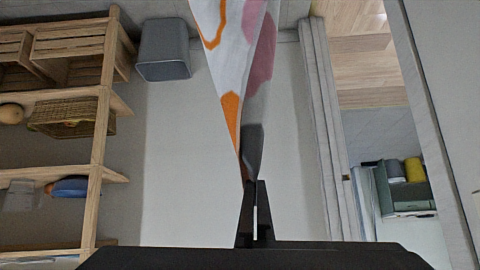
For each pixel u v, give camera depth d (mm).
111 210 1601
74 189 1353
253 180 178
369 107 3079
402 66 618
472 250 456
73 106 1505
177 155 1682
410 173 5061
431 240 5044
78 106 1501
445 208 506
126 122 1768
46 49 1690
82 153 1720
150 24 1737
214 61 199
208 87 1813
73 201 1629
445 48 496
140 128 1750
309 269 82
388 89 2732
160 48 1664
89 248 1215
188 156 1676
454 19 469
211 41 199
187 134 1720
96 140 1372
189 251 93
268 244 106
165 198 1605
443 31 498
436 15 513
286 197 1569
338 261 87
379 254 91
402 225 5151
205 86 1817
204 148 1686
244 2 175
